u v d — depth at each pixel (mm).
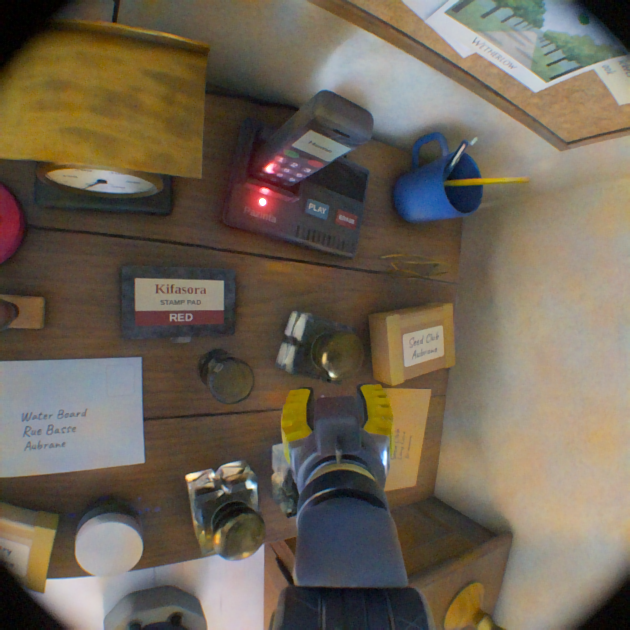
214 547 314
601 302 541
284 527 446
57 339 310
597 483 521
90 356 326
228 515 323
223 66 354
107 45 189
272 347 420
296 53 328
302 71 358
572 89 302
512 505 649
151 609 445
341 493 161
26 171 285
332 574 116
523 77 296
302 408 253
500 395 696
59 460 315
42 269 300
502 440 684
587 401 550
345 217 423
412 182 457
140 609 441
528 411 642
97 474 333
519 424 655
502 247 710
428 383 558
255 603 577
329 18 277
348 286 468
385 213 490
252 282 402
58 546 315
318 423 173
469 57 287
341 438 174
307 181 398
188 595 509
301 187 367
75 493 323
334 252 426
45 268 301
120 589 463
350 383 481
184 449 377
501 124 420
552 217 619
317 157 288
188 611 472
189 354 373
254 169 342
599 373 537
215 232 377
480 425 731
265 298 411
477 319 755
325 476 167
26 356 297
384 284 498
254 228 374
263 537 332
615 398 512
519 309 672
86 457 327
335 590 114
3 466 288
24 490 299
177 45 208
